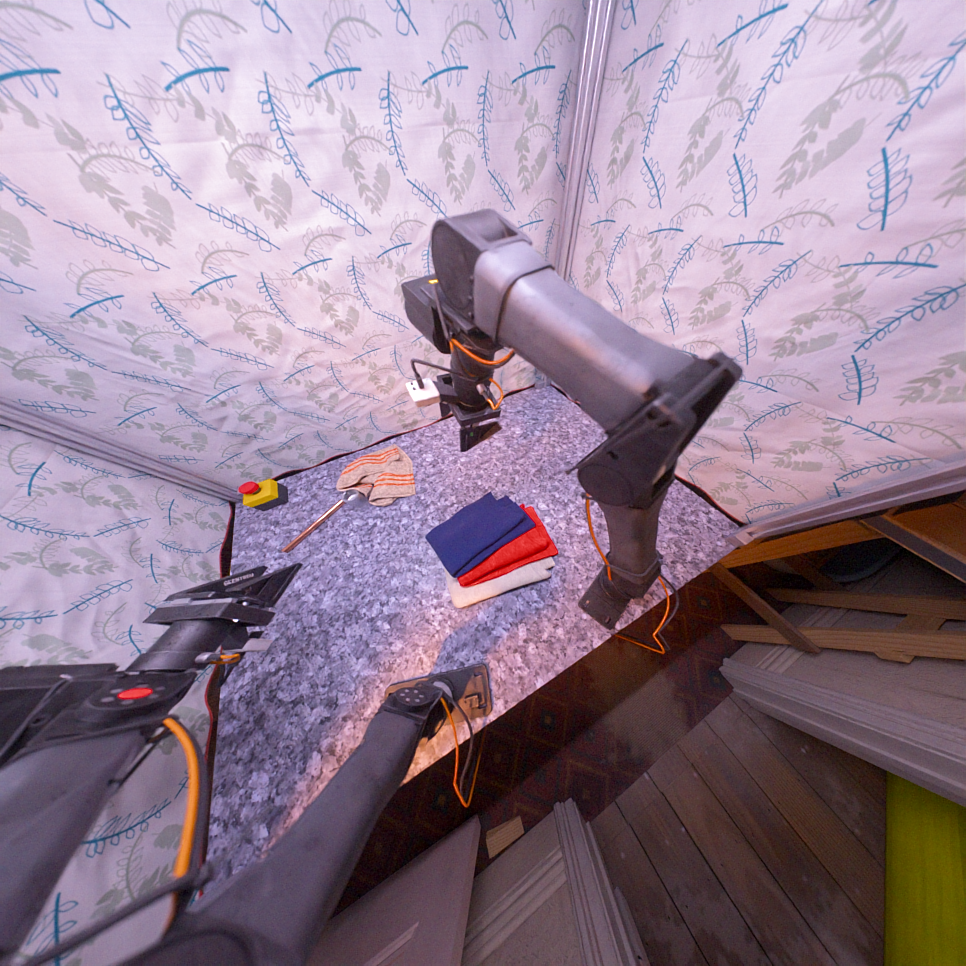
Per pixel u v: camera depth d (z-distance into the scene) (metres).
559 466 0.634
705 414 0.164
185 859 0.100
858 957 0.583
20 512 0.325
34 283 0.284
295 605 0.469
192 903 0.277
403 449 0.703
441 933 0.485
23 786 0.125
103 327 0.331
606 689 0.892
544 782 0.770
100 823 0.260
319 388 0.527
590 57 0.327
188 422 0.473
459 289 0.191
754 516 0.486
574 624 0.425
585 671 0.926
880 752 0.519
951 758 0.426
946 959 0.516
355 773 0.183
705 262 0.357
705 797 0.735
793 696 0.665
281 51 0.251
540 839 0.672
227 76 0.247
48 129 0.229
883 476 0.317
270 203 0.317
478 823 0.718
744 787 0.742
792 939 0.600
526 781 0.774
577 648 0.404
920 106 0.201
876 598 0.697
